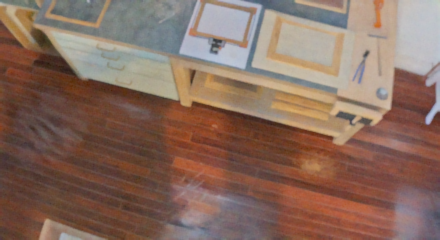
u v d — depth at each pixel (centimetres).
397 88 296.5
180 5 220.6
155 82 259.3
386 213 264.2
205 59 208.9
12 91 297.2
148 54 221.1
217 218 264.7
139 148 281.4
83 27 216.5
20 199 268.4
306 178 273.6
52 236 187.5
